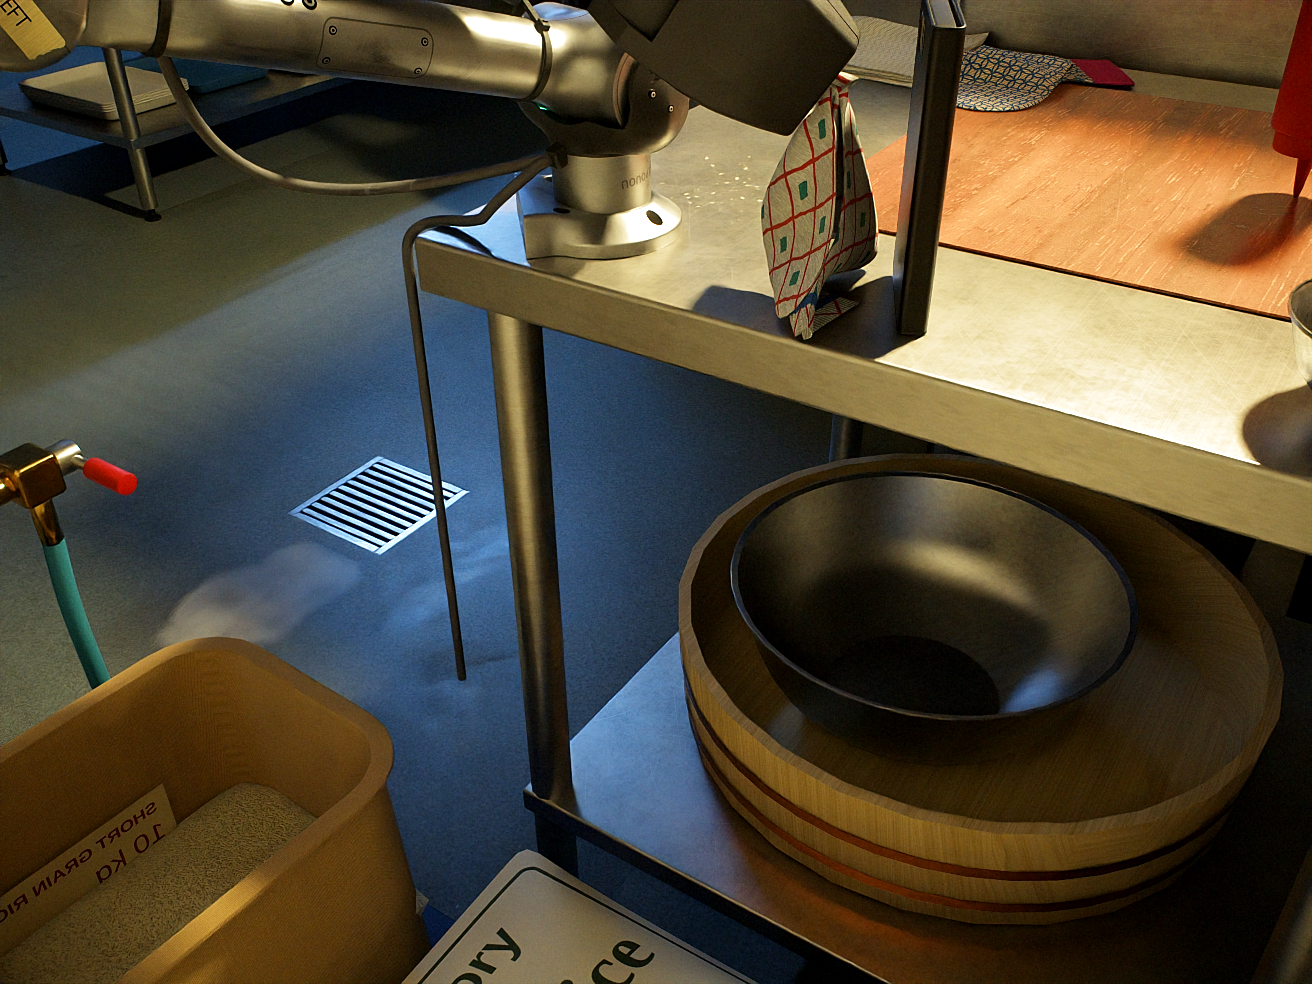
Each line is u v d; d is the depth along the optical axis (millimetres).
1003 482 1323
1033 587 1192
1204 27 1105
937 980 926
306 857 805
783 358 675
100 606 1664
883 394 649
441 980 847
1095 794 1054
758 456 1977
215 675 970
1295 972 705
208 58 574
